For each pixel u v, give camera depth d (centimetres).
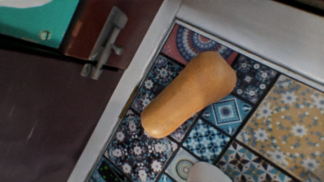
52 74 14.7
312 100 17.4
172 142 22.7
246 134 19.5
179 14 22.7
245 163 19.5
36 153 18.5
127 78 25.4
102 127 27.0
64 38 14.8
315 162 17.2
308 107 17.5
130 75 25.3
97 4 14.7
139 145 24.6
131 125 25.1
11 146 15.3
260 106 19.0
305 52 17.6
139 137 24.6
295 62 17.9
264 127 18.9
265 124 18.8
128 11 18.4
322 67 17.1
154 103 19.4
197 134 21.6
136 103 24.9
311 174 17.3
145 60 24.4
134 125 24.9
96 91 21.6
